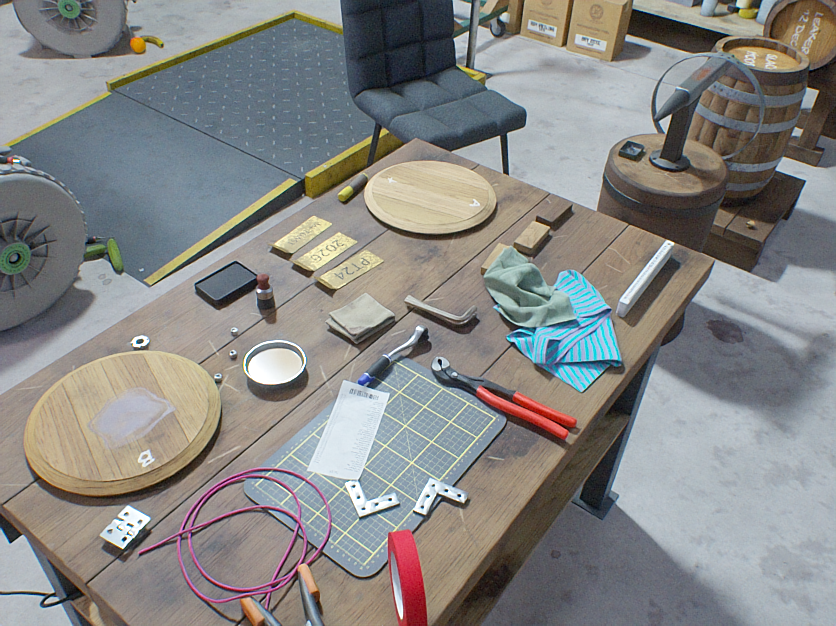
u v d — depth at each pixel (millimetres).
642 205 2183
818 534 1996
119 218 2915
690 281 1487
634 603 1834
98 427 1138
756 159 2719
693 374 2421
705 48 4416
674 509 2038
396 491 1093
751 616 1819
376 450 1147
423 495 1084
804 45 3168
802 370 2452
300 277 1454
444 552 1027
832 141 3620
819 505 2064
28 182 2258
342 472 1114
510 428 1193
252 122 3408
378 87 2842
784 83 2558
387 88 2835
